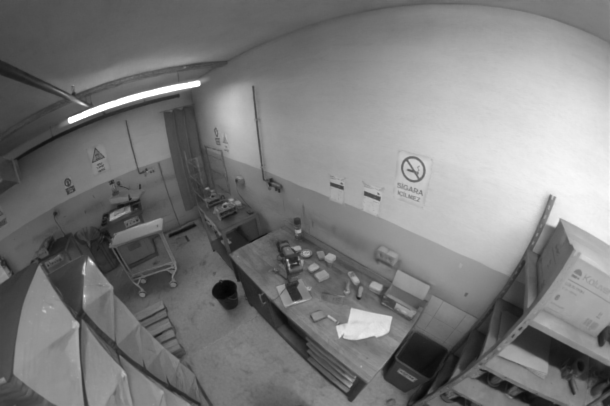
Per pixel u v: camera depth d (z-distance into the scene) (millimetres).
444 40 647
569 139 370
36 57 273
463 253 987
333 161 1516
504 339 475
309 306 1445
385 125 1106
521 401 433
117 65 994
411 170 1091
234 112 2334
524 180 618
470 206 886
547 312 369
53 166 1954
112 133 2596
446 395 887
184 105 3309
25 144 1410
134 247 2923
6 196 1268
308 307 1438
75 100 859
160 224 2408
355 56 1037
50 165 1904
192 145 3594
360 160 1337
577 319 245
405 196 1181
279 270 1778
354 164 1386
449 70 708
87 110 1250
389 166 1193
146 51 982
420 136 975
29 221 1742
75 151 2201
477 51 560
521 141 576
